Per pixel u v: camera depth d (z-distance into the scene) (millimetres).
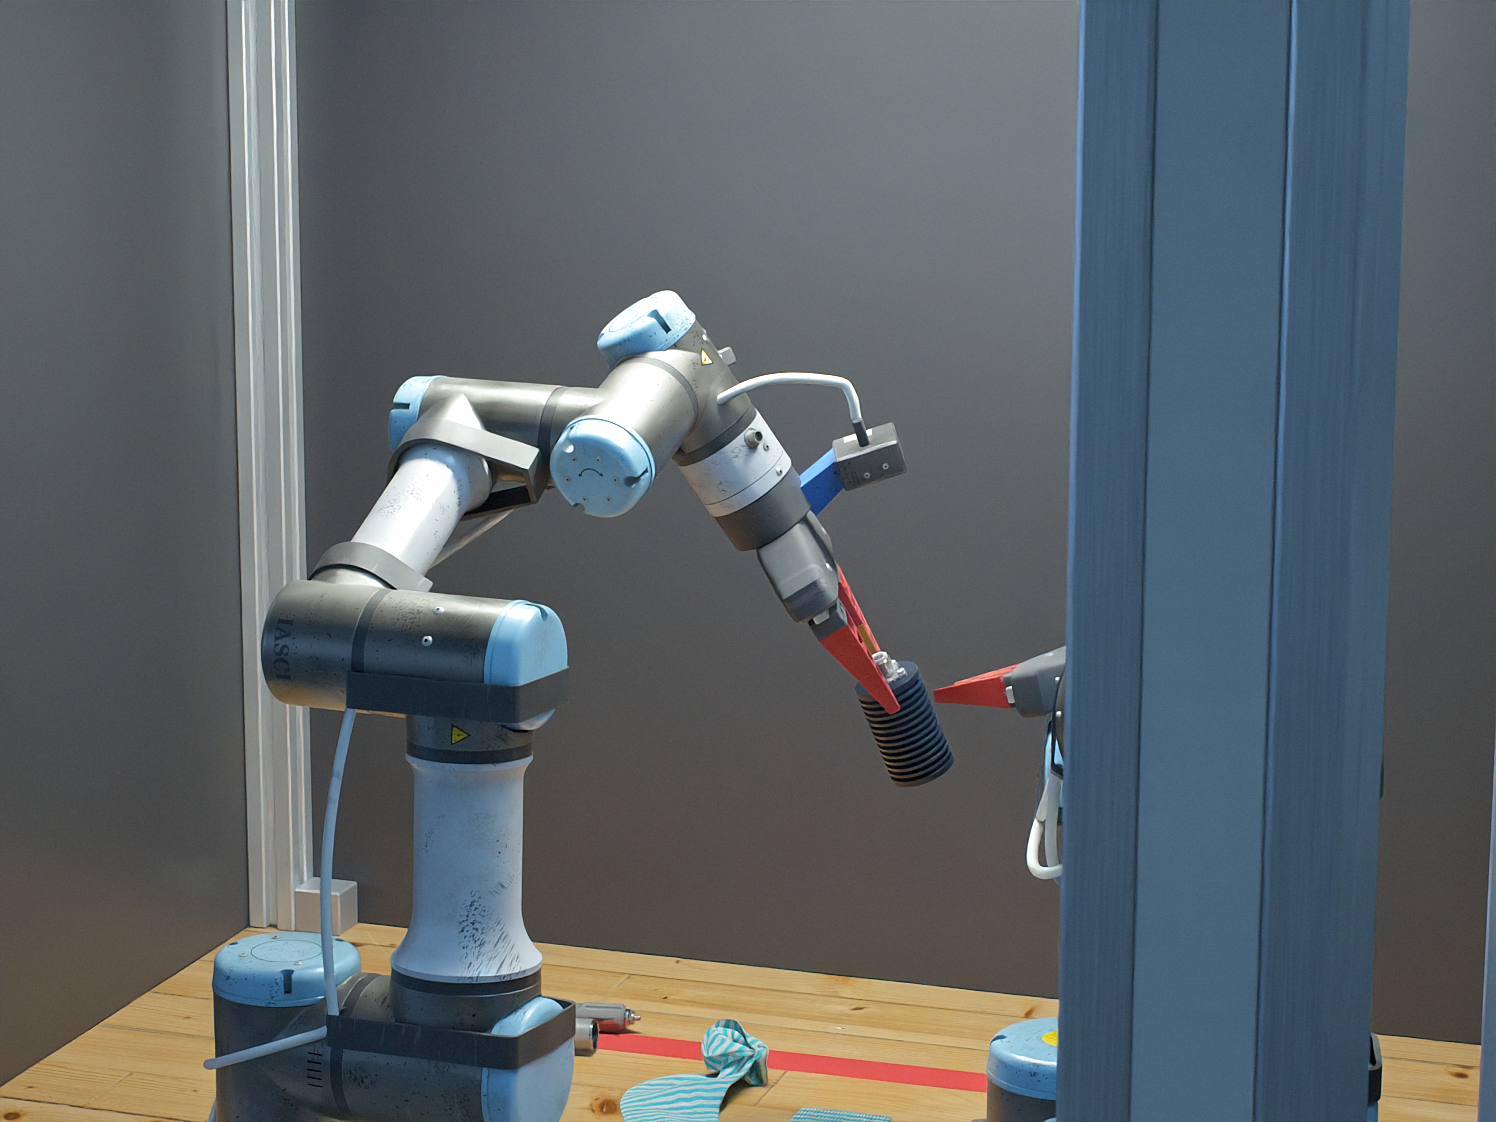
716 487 2455
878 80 2830
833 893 2971
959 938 2945
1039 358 2832
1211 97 1300
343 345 3014
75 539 2778
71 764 2796
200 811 3002
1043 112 2794
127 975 2904
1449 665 2778
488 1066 2228
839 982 2968
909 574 2899
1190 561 1334
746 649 2954
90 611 2807
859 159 2847
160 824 2939
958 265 2838
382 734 3071
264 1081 2292
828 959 2984
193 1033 2845
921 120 2825
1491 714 2775
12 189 2656
